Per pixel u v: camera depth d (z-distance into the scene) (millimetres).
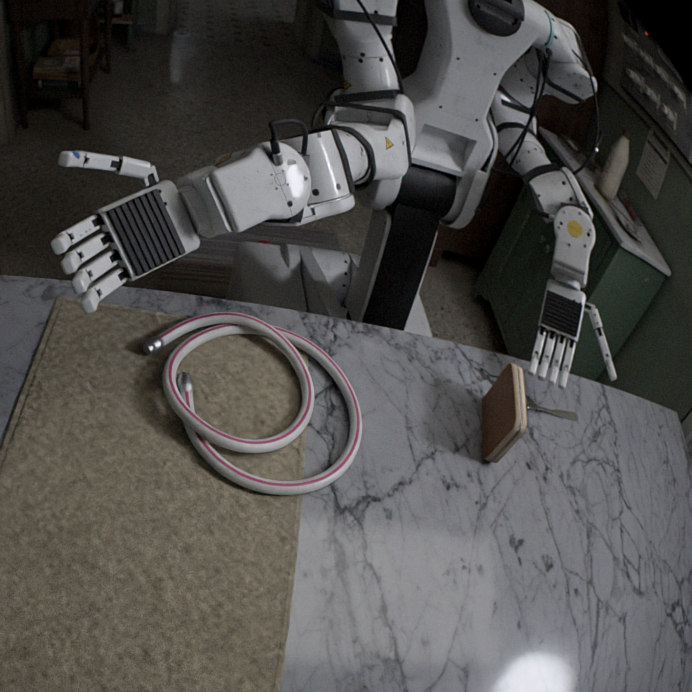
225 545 661
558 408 770
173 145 2431
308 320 850
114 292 877
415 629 601
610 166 992
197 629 610
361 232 2124
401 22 1904
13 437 738
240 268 1454
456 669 570
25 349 818
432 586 628
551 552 639
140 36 3304
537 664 557
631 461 712
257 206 531
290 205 543
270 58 3159
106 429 744
